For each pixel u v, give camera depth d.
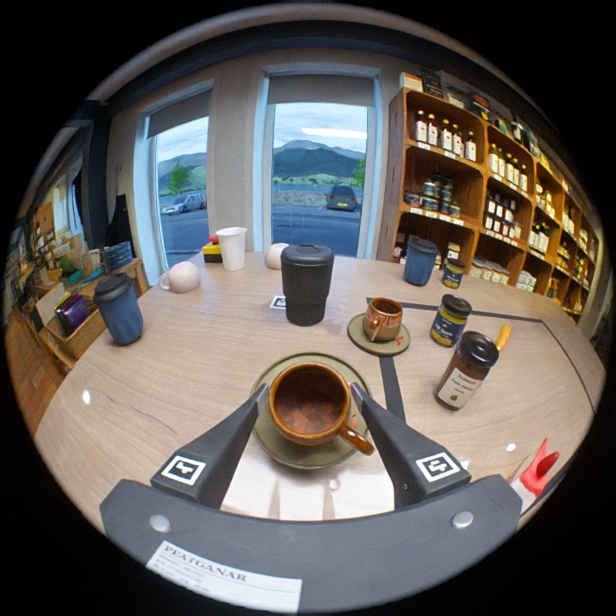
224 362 0.314
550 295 0.980
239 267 0.613
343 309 0.455
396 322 0.338
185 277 0.472
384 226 1.183
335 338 0.376
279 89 0.909
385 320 0.335
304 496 0.158
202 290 0.503
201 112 0.991
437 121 0.804
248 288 0.517
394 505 0.141
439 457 0.054
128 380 0.249
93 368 0.244
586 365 0.198
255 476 0.174
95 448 0.130
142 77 0.456
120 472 0.123
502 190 0.882
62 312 0.453
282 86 0.893
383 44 0.405
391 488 0.160
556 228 0.698
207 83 0.790
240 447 0.087
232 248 0.567
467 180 0.883
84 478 0.077
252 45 0.477
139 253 1.536
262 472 0.179
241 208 1.311
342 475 0.180
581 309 0.899
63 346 0.468
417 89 0.577
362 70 0.724
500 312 0.476
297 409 0.188
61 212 1.385
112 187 1.178
